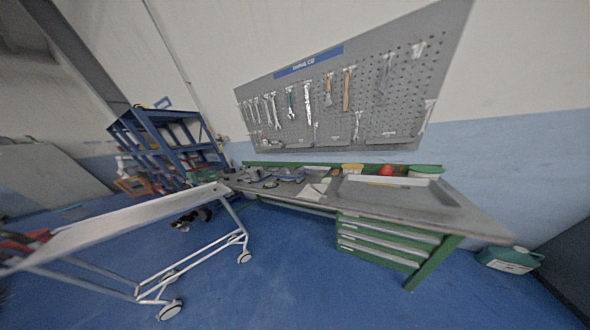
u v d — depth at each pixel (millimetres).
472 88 592
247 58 968
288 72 878
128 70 1764
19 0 1557
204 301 882
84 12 1508
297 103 967
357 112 827
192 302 884
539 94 528
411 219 482
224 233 1505
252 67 988
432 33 549
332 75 780
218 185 1001
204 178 1186
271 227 1516
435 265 607
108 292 657
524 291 756
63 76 2892
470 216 463
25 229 2109
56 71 2823
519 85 536
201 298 901
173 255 1282
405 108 716
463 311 706
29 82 2619
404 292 812
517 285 785
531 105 549
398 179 743
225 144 1705
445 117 681
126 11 1229
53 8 1719
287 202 1809
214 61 1105
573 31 438
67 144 3036
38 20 1655
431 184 667
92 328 809
